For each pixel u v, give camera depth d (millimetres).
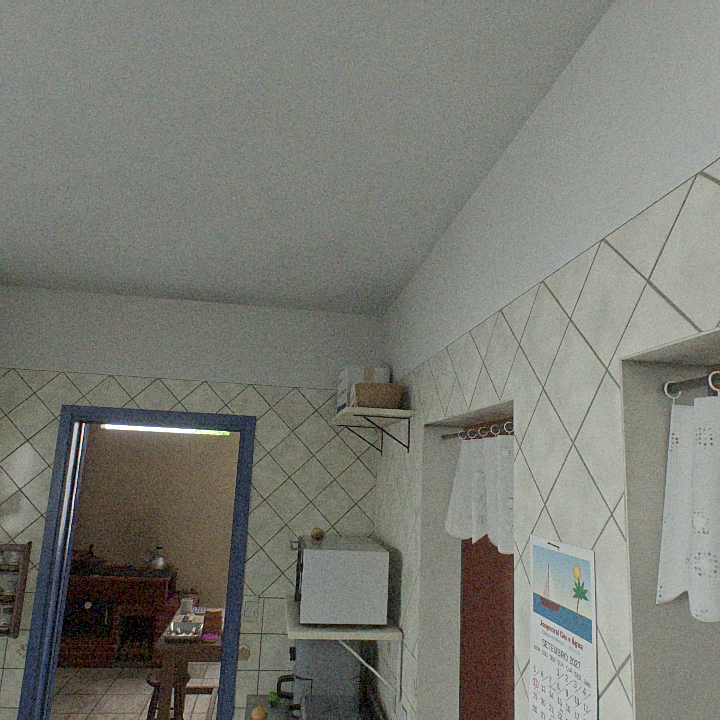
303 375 3018
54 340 2885
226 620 2756
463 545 2224
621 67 975
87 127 1480
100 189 1818
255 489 2882
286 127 1437
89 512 6278
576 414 1034
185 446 6533
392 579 2423
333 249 2217
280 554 2841
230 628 2743
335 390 3023
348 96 1306
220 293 2860
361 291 2717
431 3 1037
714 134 747
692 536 802
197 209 1926
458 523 1761
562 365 1098
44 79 1300
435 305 2064
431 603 1996
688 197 783
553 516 1091
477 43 1127
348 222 1969
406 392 2416
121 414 2852
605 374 954
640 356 882
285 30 1118
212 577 6323
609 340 947
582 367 1025
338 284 2631
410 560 2143
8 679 2593
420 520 2046
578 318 1051
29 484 2749
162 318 2975
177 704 3924
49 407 2823
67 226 2123
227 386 2953
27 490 2743
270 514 2869
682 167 804
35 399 2821
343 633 2119
